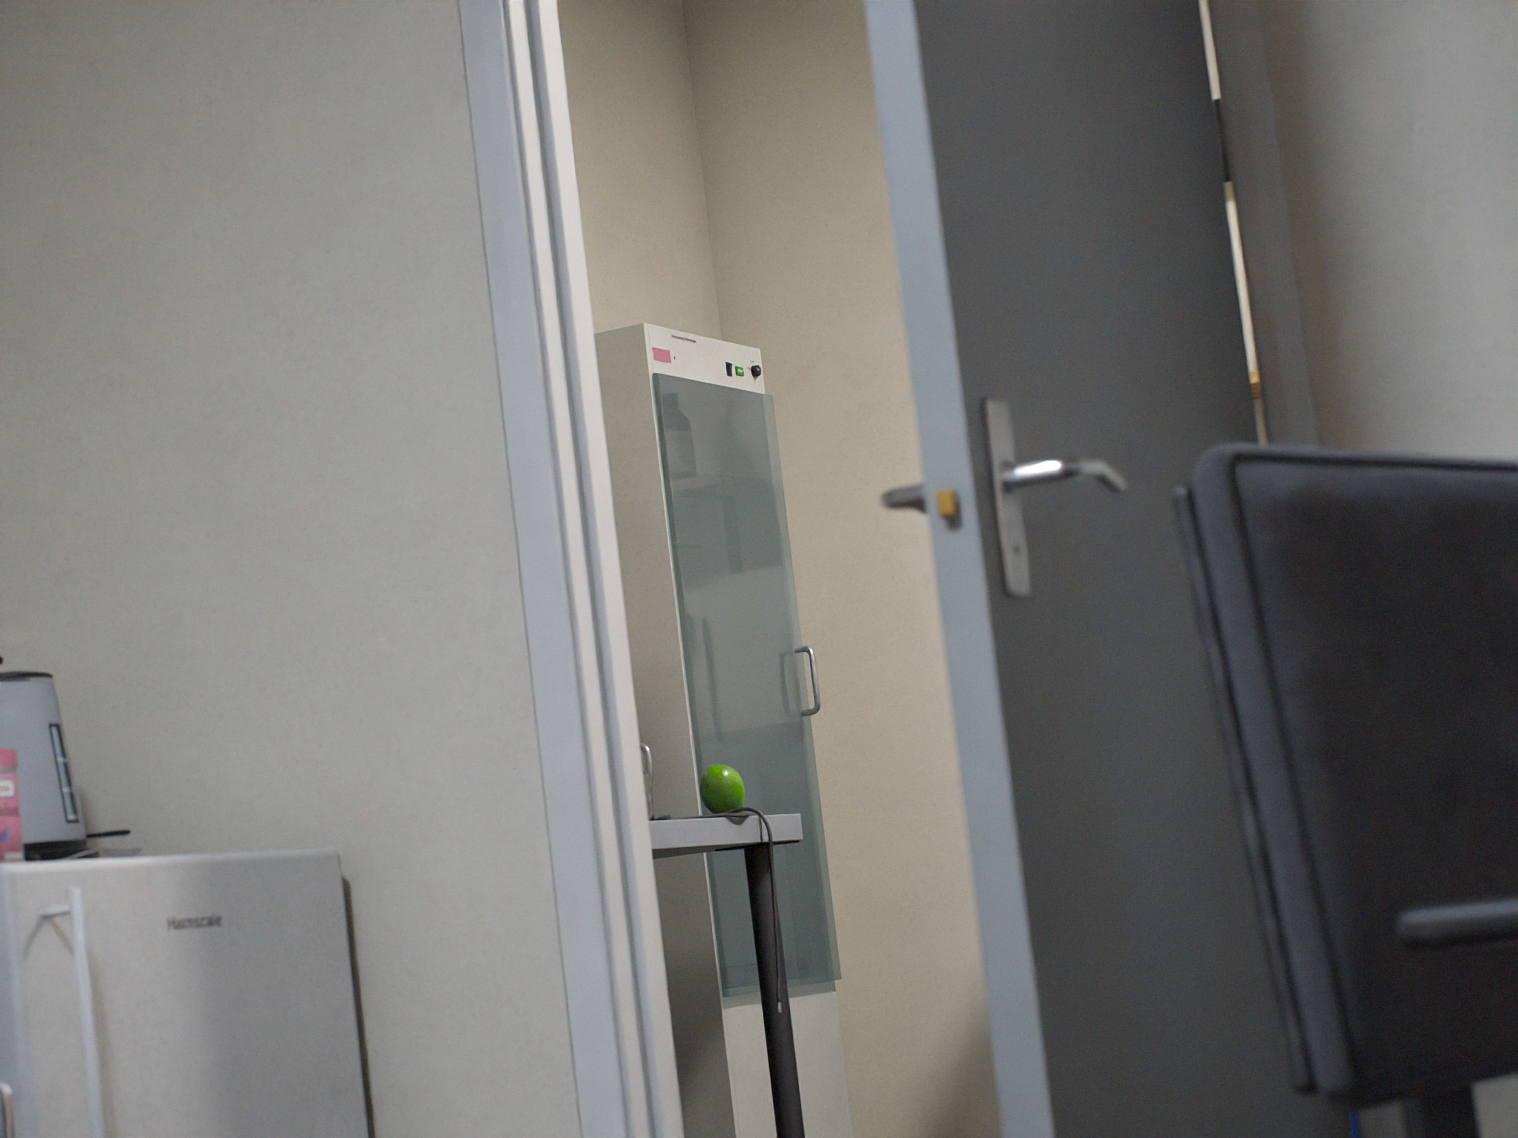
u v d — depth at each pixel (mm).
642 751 4865
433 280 3590
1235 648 2074
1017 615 2484
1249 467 2106
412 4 3619
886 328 5776
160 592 3743
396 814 3582
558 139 3604
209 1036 3311
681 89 5938
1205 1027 2739
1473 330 3054
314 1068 3461
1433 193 3077
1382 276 3097
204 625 3712
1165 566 2831
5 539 3851
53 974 3114
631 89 5765
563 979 3475
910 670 5725
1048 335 2646
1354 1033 2033
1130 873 2627
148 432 3761
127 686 3759
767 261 5891
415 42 3615
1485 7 3062
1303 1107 2955
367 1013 3588
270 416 3683
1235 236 5485
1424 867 2127
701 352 5049
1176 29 3114
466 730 3545
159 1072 3232
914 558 5731
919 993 5690
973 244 2521
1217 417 3040
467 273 3570
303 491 3658
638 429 4892
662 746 4849
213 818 3695
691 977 4810
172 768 3724
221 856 3378
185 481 3734
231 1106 3325
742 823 4532
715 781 4652
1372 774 2105
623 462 4901
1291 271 3138
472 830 3536
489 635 3537
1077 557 2628
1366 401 3098
